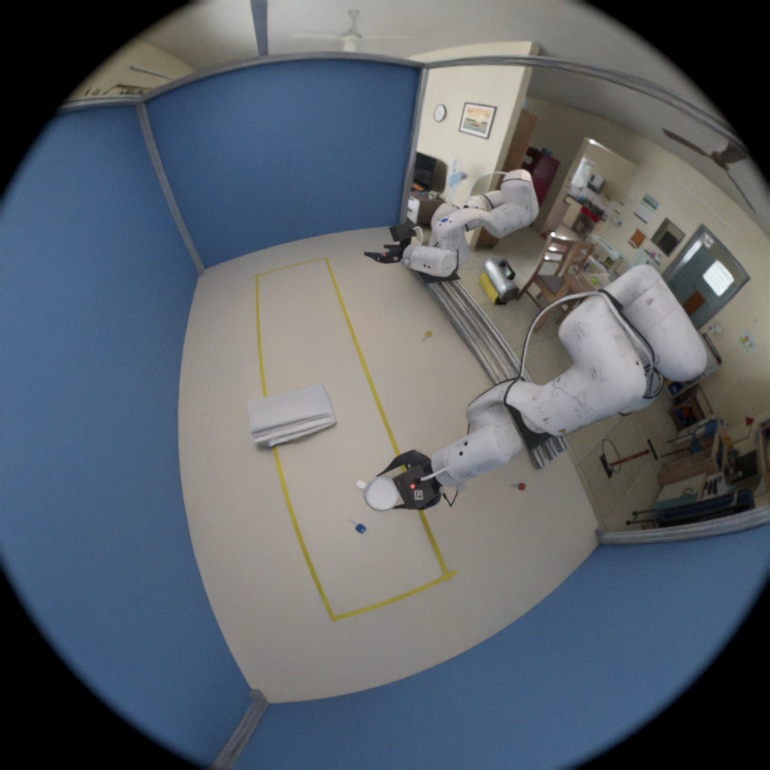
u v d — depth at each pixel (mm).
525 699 140
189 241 784
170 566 313
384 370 756
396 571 482
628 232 2112
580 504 577
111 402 319
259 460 584
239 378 696
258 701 208
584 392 234
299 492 559
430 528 543
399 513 558
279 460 592
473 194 2279
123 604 139
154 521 339
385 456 629
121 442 324
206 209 726
